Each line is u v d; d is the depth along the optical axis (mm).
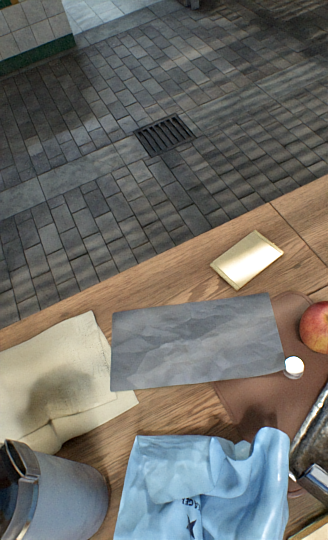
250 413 463
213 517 377
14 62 2875
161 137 2185
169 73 2537
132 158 2126
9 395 521
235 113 2194
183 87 2421
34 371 538
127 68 2664
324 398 448
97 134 2297
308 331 453
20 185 2158
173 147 2119
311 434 435
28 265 1815
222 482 388
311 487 377
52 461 326
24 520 255
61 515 308
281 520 352
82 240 1852
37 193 2096
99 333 560
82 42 2994
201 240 624
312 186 648
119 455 464
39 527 276
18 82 2813
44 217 1976
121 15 3147
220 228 631
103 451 469
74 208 1975
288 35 2553
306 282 550
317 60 2347
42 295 1702
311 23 2597
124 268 1708
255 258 577
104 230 1857
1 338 584
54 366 541
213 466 377
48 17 2751
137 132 2249
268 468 359
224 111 2221
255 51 2517
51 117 2483
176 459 404
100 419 490
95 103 2487
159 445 429
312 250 580
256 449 381
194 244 622
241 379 487
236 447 433
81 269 1745
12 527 243
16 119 2539
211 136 2110
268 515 341
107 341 551
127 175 2057
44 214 1989
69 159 2209
